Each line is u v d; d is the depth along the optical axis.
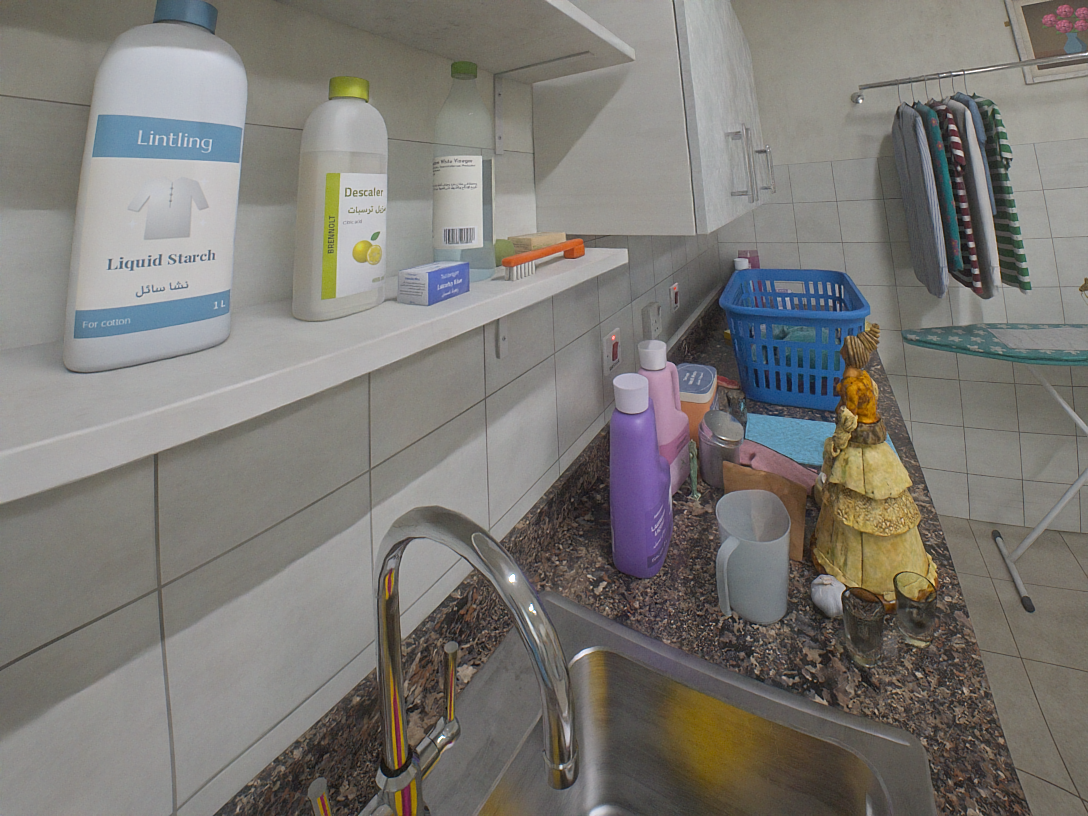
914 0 1.855
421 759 0.310
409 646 0.422
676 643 0.470
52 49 0.279
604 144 0.733
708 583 0.557
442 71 0.632
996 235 1.367
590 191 0.735
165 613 0.272
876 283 1.791
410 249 0.539
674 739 0.406
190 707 0.265
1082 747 0.698
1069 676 0.834
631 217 0.688
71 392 0.183
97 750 0.216
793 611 0.496
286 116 0.427
